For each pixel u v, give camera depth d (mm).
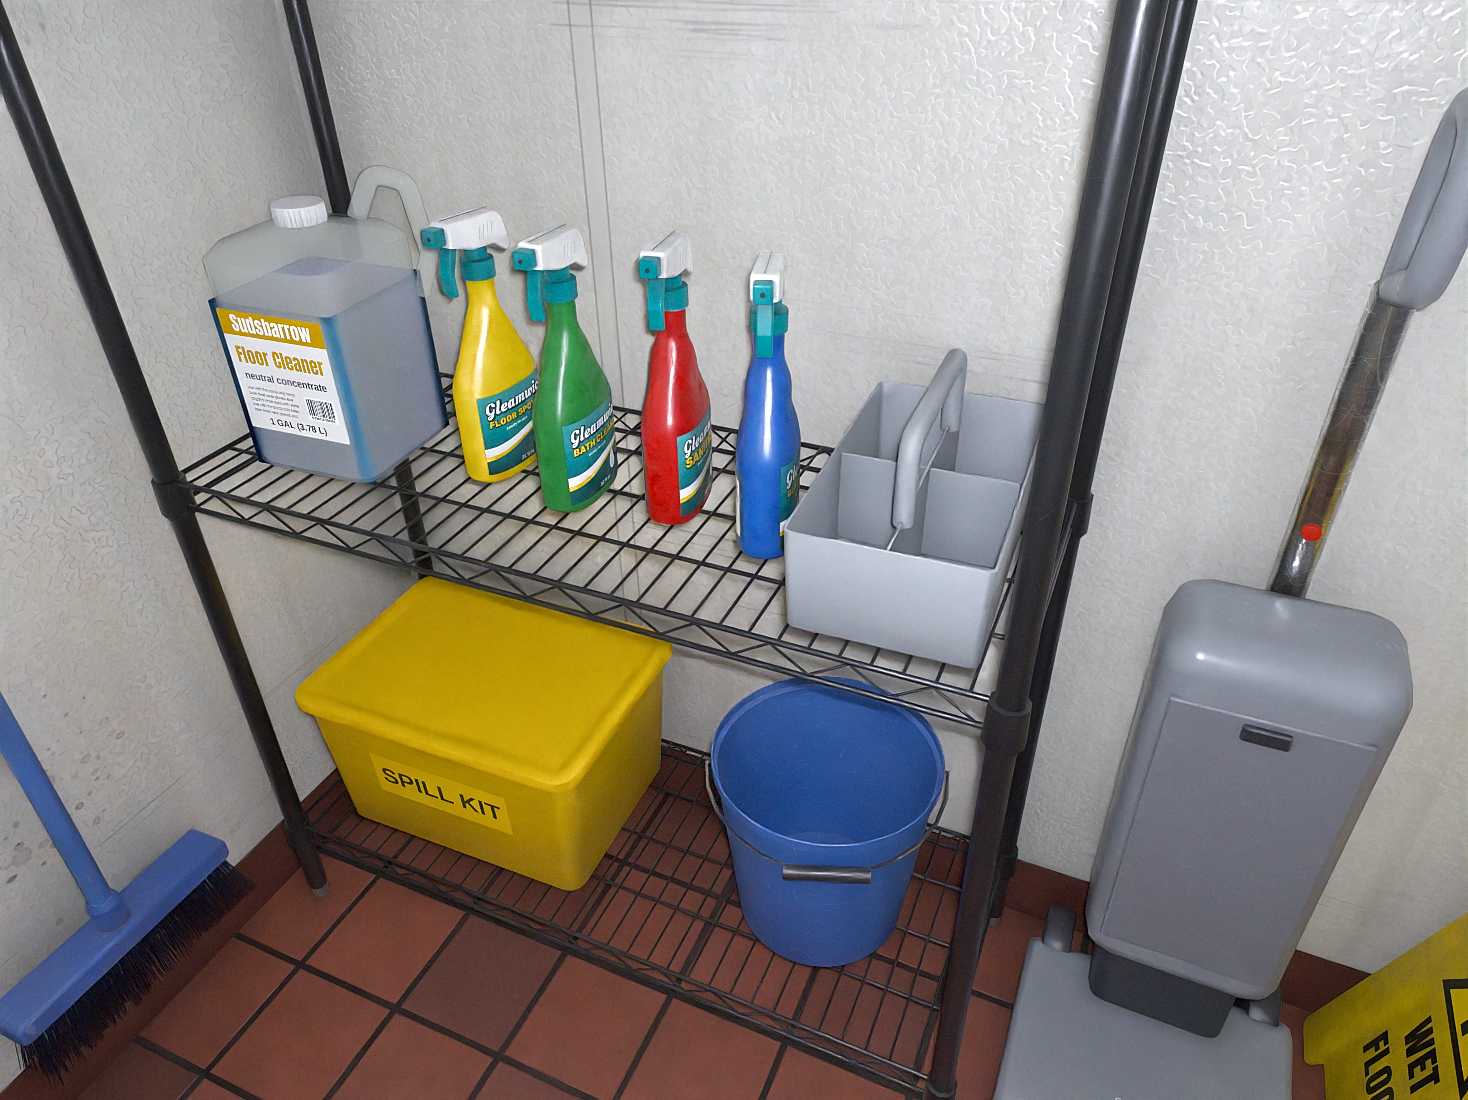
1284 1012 1313
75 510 1084
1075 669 1193
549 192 1151
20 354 999
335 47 1169
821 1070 1258
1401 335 818
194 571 1158
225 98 1140
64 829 1082
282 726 1431
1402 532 964
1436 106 792
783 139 1010
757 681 1421
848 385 1122
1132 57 527
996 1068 1257
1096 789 1273
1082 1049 1195
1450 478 923
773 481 902
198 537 1141
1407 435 919
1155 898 1063
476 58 1103
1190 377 968
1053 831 1339
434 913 1455
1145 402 998
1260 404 955
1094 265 587
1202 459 1004
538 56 1072
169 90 1079
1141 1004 1212
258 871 1448
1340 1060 1188
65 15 972
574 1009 1330
